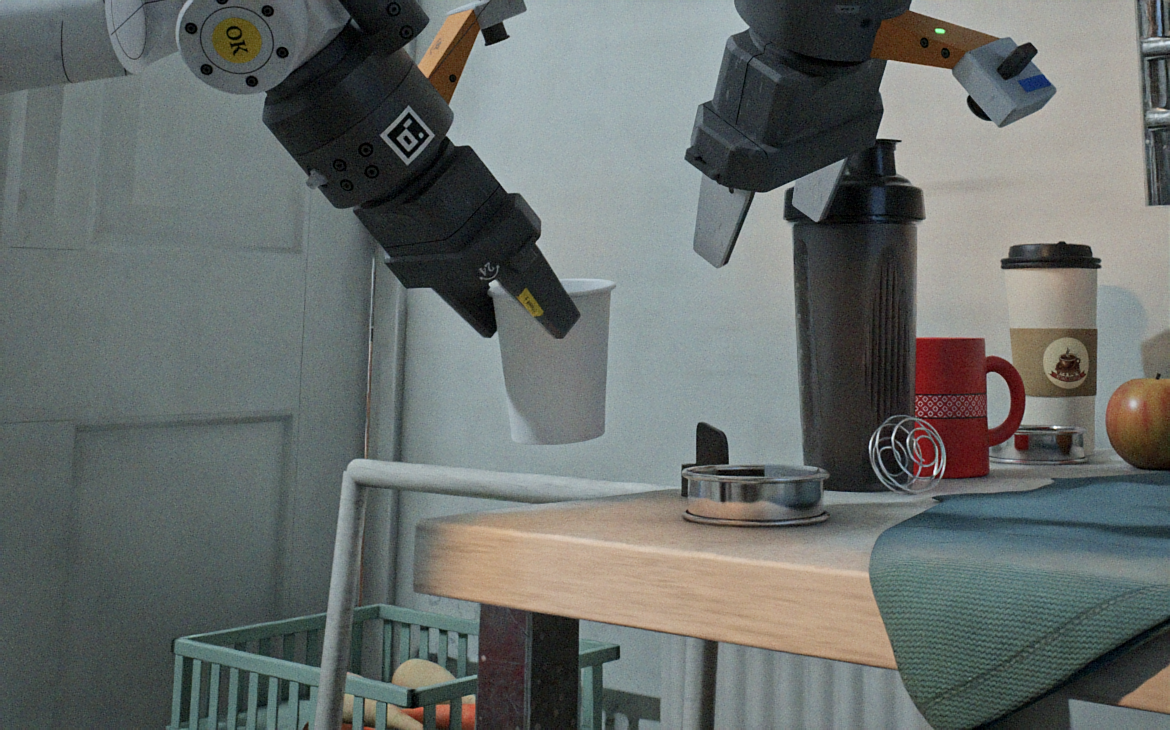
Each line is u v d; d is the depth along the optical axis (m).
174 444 1.790
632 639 1.676
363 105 0.873
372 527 1.940
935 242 1.521
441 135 0.901
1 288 1.649
